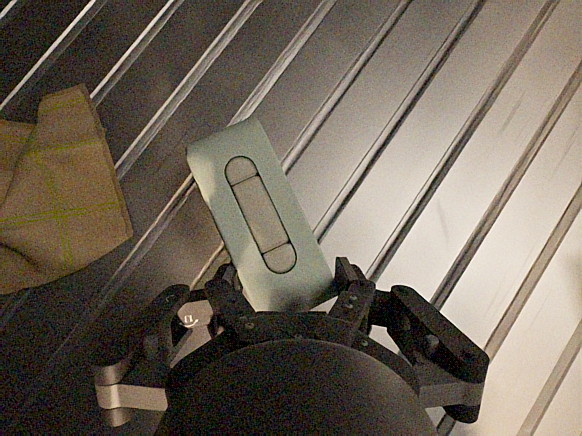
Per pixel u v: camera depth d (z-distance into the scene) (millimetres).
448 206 252
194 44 262
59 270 222
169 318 133
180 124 254
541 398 244
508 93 264
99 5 271
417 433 59
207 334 236
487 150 258
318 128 269
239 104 257
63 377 230
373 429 54
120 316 236
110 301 238
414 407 68
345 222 248
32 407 227
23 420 226
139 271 240
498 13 273
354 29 267
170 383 98
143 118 254
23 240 199
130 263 250
